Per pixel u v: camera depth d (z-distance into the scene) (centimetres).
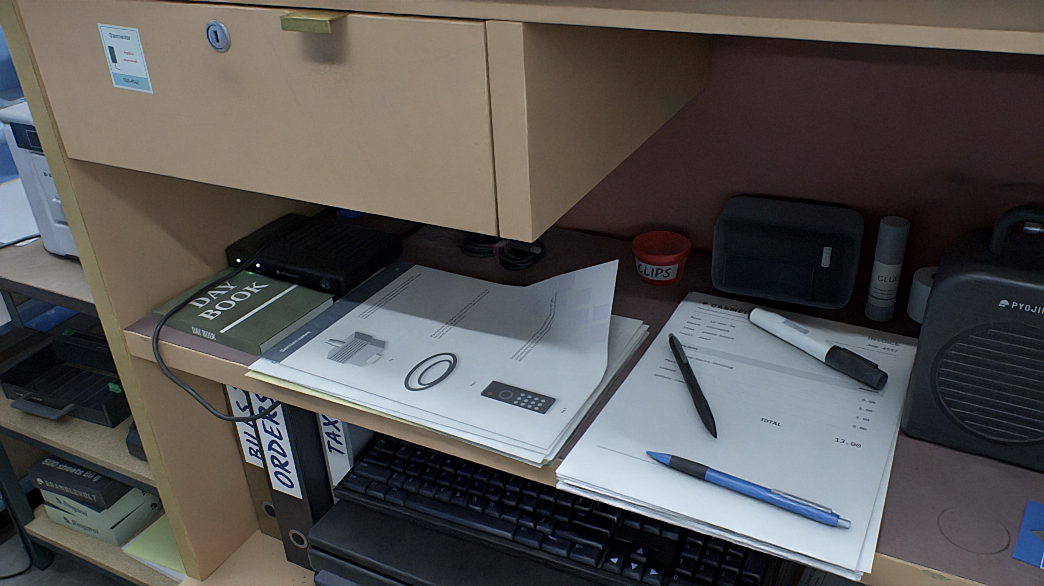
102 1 64.9
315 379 74.3
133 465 156.9
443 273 90.3
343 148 60.7
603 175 66.1
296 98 60.5
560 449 66.1
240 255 92.6
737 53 85.2
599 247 96.5
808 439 64.4
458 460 91.8
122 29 65.3
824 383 70.5
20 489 188.8
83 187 78.3
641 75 69.4
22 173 136.8
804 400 68.6
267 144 63.9
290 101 60.9
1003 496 59.8
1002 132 77.6
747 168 90.3
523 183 55.0
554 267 92.7
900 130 81.6
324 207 109.2
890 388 69.5
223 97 63.8
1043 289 55.4
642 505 59.4
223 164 67.1
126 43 65.8
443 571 80.9
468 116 54.6
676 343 74.4
